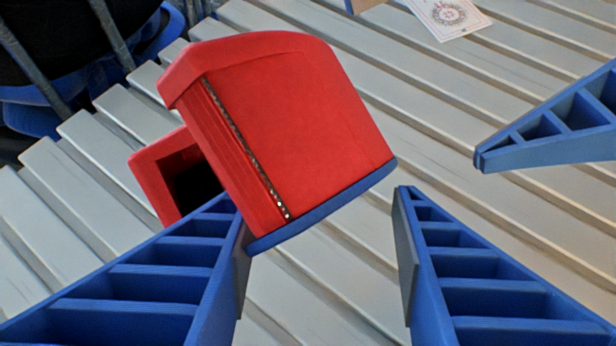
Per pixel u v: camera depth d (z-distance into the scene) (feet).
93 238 1.142
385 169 0.382
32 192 1.185
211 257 0.320
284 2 1.515
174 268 0.288
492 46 1.348
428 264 0.298
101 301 0.258
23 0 1.380
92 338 0.264
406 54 1.337
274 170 0.305
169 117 1.338
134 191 1.160
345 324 0.938
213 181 0.678
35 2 1.401
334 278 0.992
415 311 0.312
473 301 0.284
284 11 1.491
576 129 0.460
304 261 1.019
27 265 1.078
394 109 1.241
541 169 1.093
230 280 0.307
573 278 0.948
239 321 0.959
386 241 1.028
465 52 1.321
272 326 0.988
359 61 1.338
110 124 1.343
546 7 1.420
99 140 1.261
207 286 0.272
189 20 1.969
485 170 0.453
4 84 1.605
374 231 1.043
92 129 1.285
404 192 0.393
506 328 0.247
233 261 0.309
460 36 1.357
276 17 1.481
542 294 0.279
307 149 0.328
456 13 1.411
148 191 0.477
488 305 0.285
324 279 0.993
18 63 1.464
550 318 0.280
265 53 0.334
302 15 1.471
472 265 0.314
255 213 0.317
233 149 0.311
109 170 1.202
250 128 0.306
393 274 1.027
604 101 0.456
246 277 0.350
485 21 1.381
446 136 1.174
